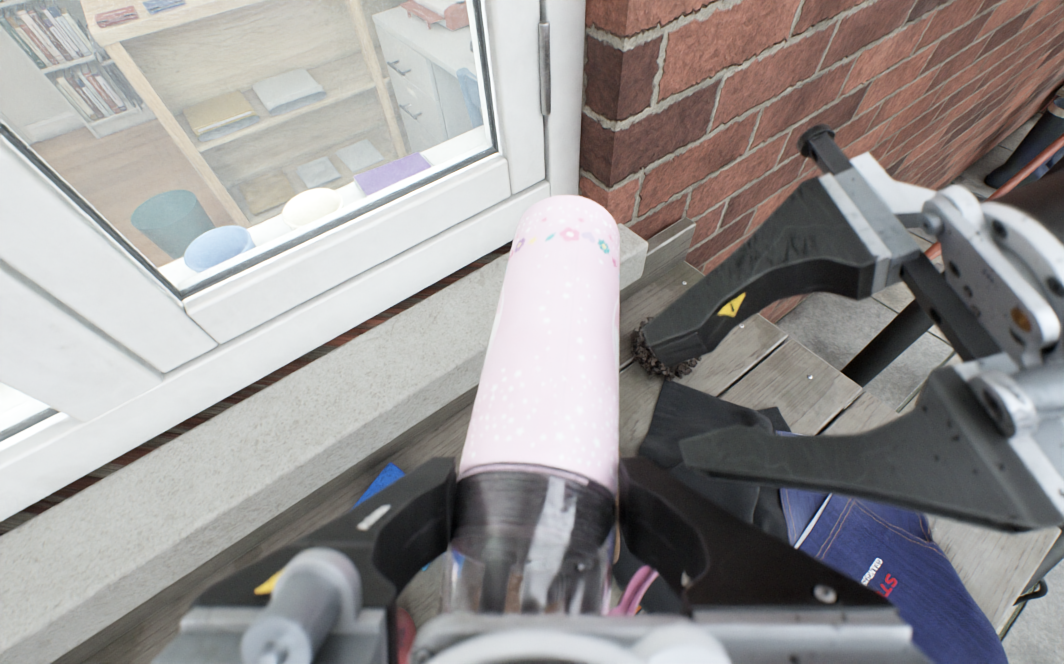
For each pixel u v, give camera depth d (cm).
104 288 31.4
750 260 16.5
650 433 52.8
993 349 12.6
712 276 17.1
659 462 48.9
